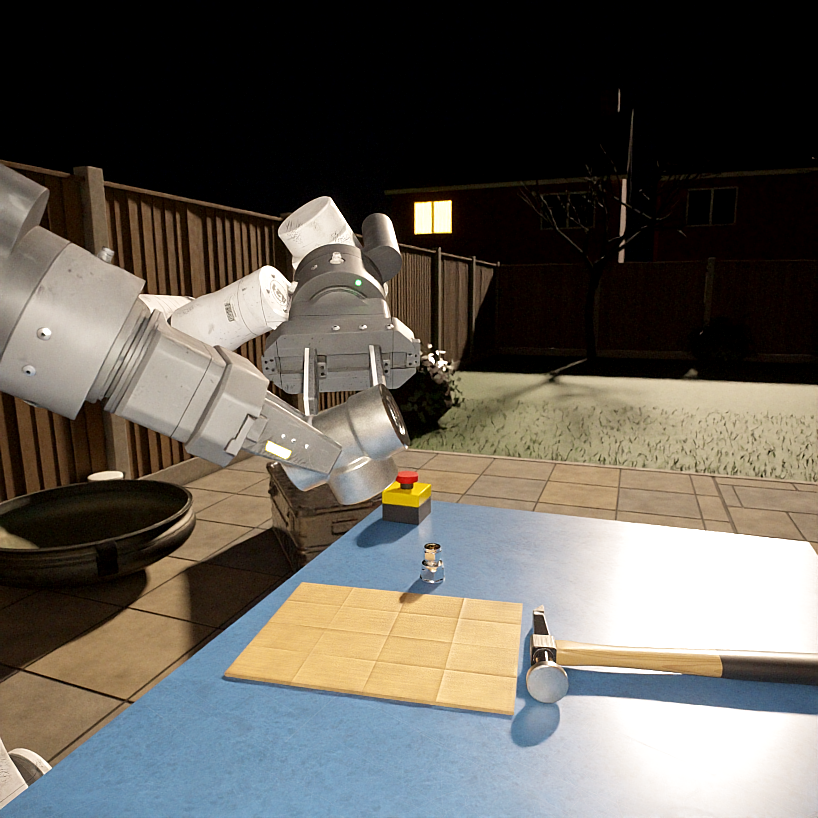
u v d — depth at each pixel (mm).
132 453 3557
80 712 1777
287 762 510
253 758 514
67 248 311
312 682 611
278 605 774
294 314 498
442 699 584
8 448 2824
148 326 328
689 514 3377
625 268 11582
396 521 1057
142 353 322
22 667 1995
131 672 1972
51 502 2941
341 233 598
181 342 322
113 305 308
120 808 461
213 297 674
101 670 1982
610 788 479
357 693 598
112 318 306
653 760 508
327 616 739
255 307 650
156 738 537
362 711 574
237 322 663
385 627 713
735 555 911
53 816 453
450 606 761
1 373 297
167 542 2493
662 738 534
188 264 3912
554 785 483
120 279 320
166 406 321
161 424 323
